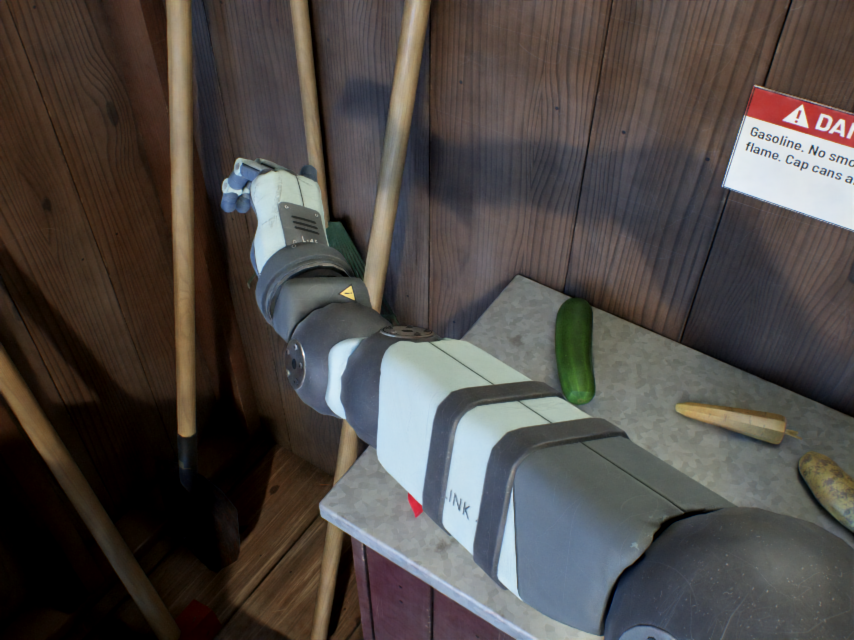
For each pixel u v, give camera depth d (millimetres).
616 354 1034
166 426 1813
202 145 1402
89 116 1314
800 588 227
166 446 1842
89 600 1679
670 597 239
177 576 1748
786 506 879
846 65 740
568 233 1050
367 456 928
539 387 368
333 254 532
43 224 1323
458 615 913
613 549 267
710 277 966
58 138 1282
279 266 519
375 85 1087
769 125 811
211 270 1584
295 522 1838
